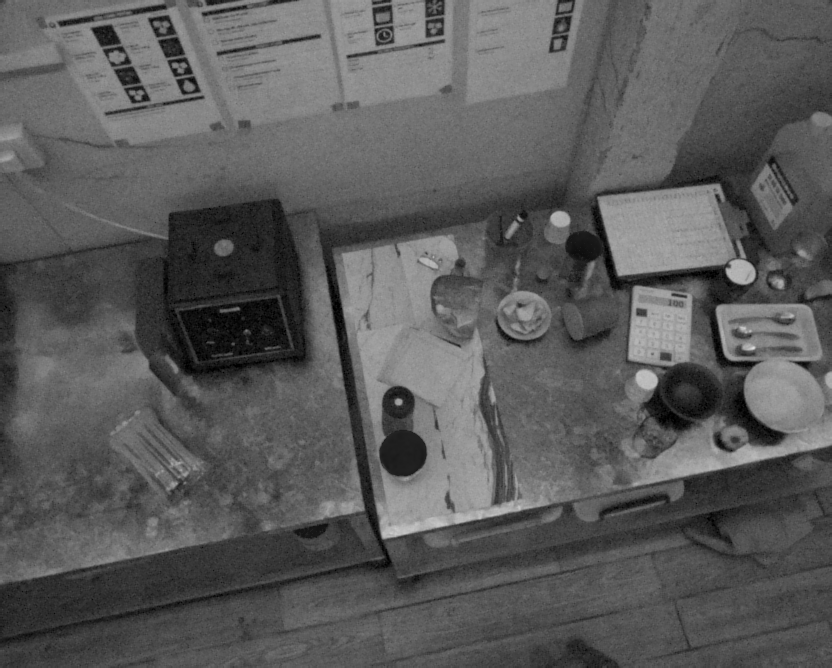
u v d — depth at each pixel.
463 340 1.498
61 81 1.219
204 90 1.294
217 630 2.011
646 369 1.401
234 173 1.510
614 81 1.376
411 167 1.608
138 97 1.279
